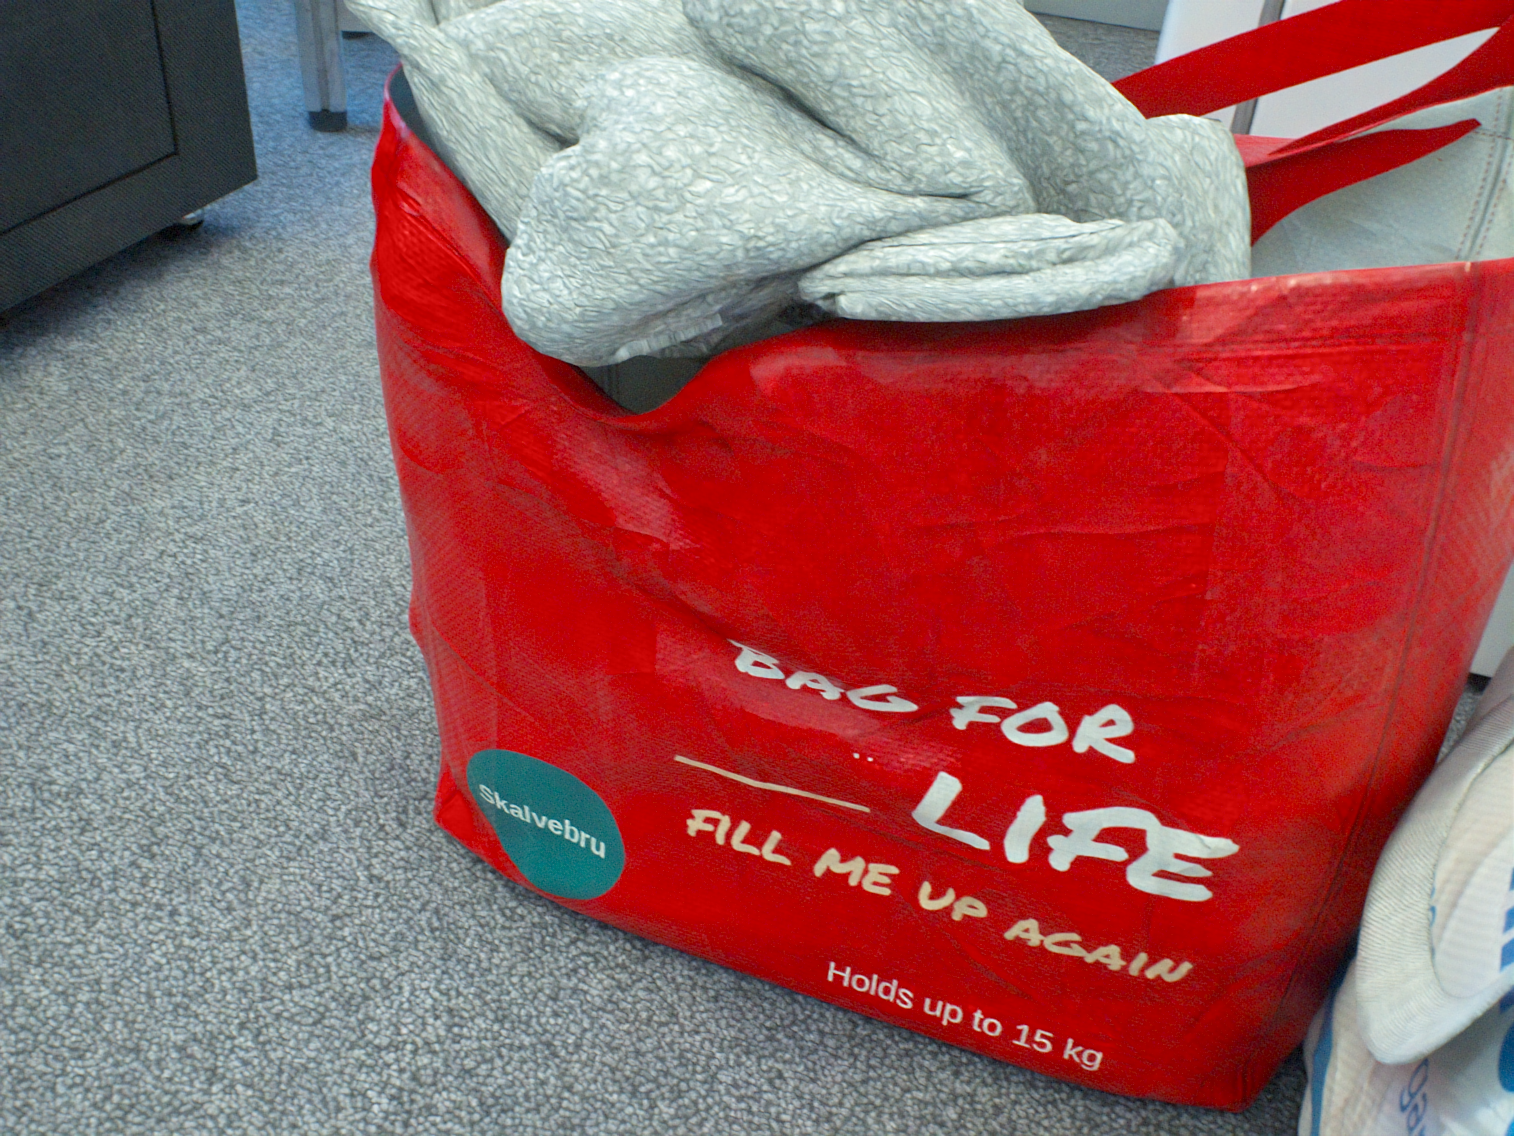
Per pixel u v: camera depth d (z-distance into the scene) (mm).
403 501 620
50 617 830
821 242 441
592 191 441
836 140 463
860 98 446
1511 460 444
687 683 563
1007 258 430
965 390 458
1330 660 465
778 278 472
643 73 456
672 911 639
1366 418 429
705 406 484
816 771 563
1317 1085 550
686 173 438
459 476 563
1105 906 548
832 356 465
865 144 458
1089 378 445
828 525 492
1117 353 443
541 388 525
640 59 466
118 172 1107
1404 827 503
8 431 991
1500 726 499
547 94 485
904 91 443
